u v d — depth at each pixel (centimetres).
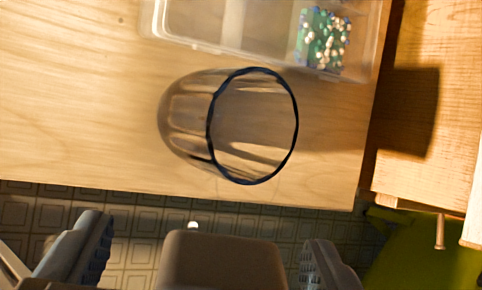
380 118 65.3
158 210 131.2
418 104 61.4
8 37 37.0
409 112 62.2
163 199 131.7
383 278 154.7
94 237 16.8
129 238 127.2
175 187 47.0
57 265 14.5
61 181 40.7
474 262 154.6
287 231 159.3
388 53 65.7
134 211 127.1
